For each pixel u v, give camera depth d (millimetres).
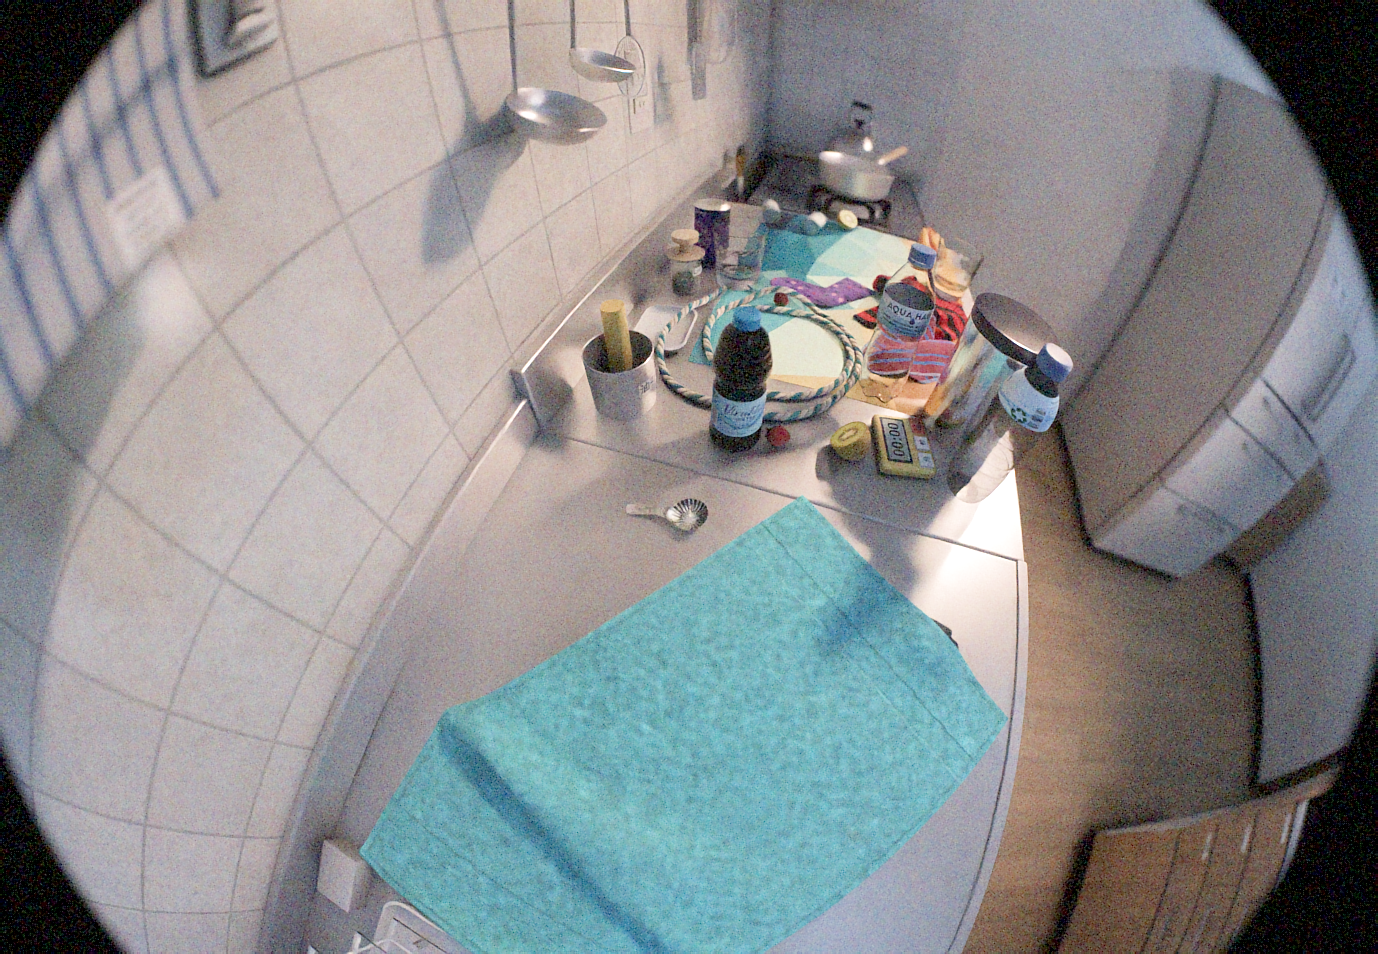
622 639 366
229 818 143
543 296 444
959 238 1256
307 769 235
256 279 152
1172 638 974
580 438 499
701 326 612
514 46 205
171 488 130
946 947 181
